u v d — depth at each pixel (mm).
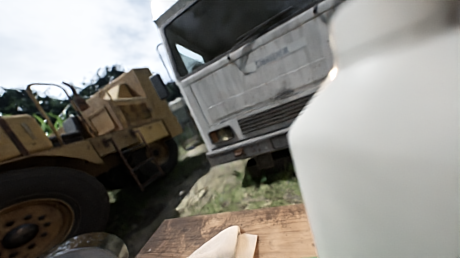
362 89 56
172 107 5245
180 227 300
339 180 72
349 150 63
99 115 2371
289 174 1500
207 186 2079
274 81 1247
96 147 1827
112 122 2329
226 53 1296
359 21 54
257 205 1335
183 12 1405
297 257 169
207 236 250
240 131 1482
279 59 1190
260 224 231
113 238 211
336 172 72
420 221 53
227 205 1505
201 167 2970
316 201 91
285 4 2185
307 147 81
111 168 2647
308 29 1079
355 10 54
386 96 51
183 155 4864
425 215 51
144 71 3065
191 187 2258
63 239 1418
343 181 71
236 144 1496
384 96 51
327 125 69
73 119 2440
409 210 54
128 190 3494
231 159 1541
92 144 1802
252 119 1396
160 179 3309
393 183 55
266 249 191
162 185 2873
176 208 1846
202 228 272
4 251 1184
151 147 3253
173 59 1501
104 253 177
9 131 1299
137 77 2955
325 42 1076
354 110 59
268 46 1181
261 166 1550
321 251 109
